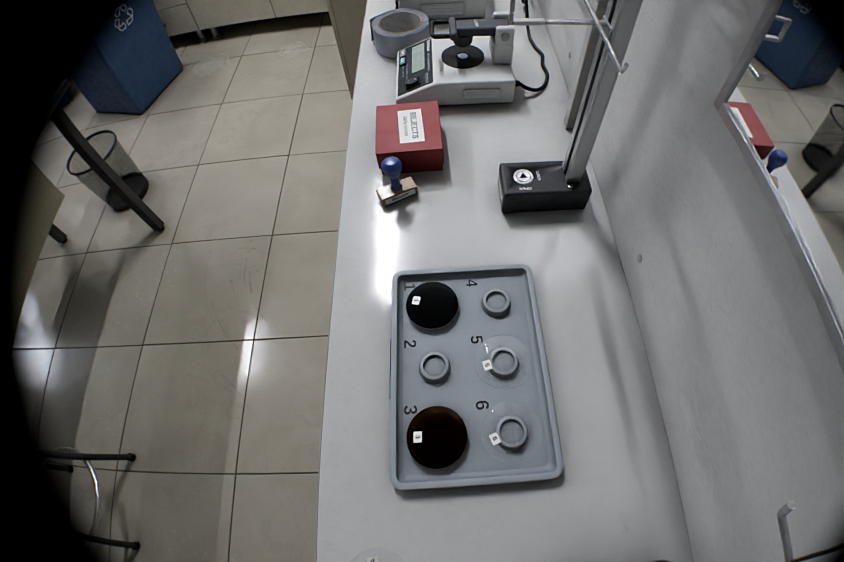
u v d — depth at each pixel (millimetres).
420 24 710
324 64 2115
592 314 494
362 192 582
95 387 1298
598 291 508
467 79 627
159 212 1657
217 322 1419
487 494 403
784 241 251
